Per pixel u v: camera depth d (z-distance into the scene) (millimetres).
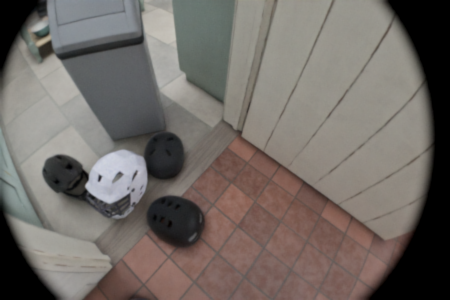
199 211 854
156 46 1771
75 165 897
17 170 1043
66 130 1221
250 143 1215
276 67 748
